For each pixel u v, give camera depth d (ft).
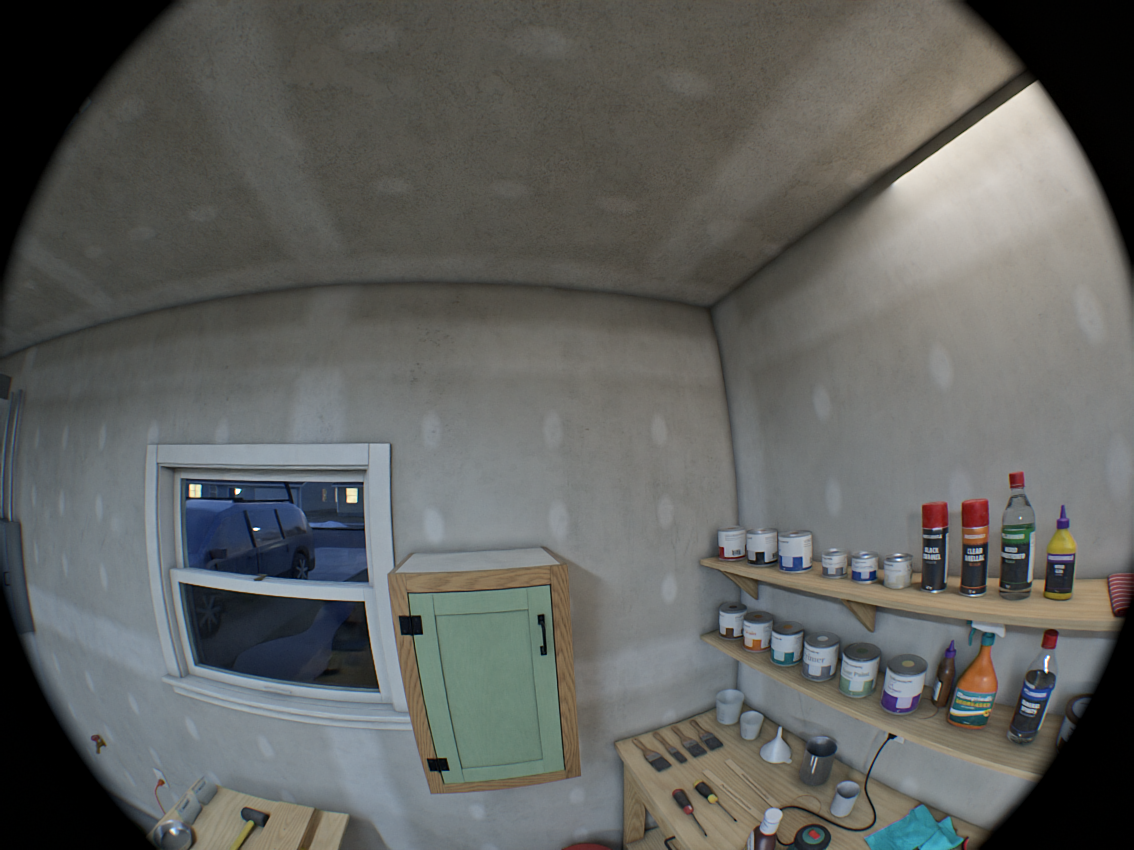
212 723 2.010
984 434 1.438
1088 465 0.603
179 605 2.339
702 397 4.482
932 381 1.870
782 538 2.979
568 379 4.026
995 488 1.328
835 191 2.244
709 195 2.598
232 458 2.802
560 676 2.497
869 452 2.508
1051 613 0.549
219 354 2.933
